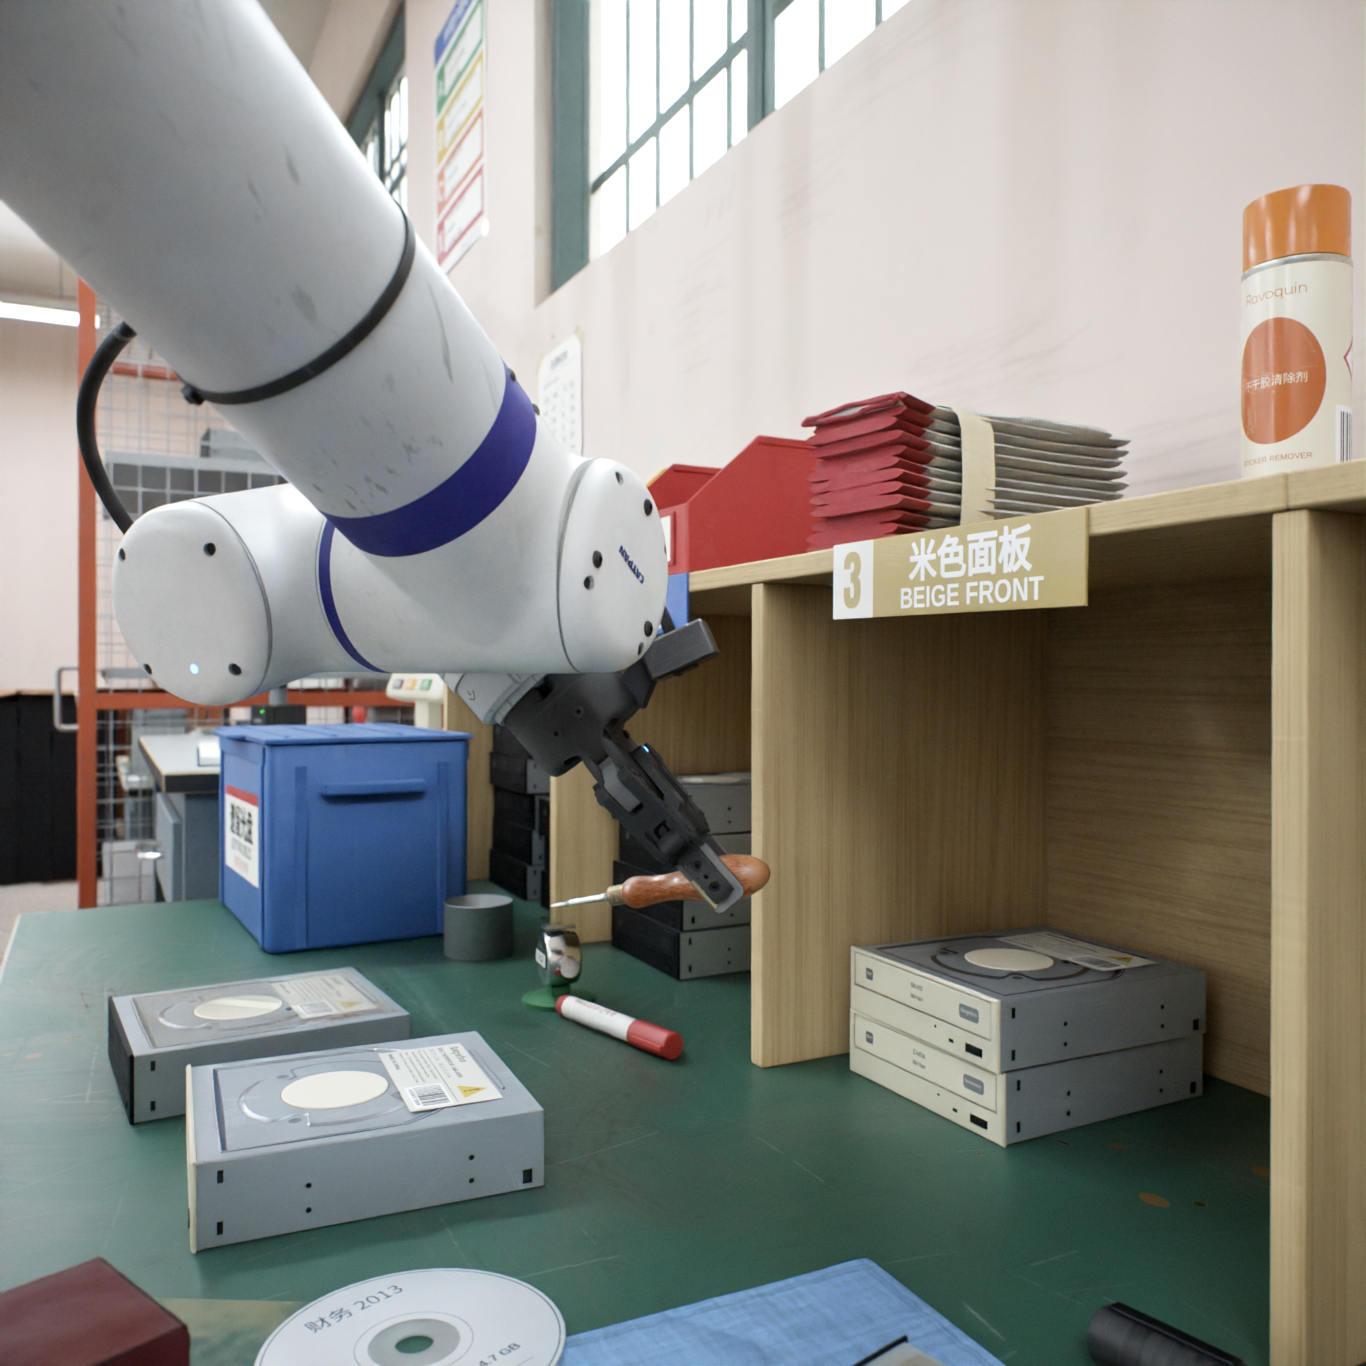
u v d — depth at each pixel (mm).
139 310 363
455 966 1055
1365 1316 447
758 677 785
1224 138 839
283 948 1097
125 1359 362
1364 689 446
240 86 329
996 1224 561
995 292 1052
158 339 376
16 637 6973
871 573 664
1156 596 808
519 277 2232
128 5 299
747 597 930
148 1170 620
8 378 6949
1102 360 941
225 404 397
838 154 1274
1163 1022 708
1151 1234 551
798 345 1347
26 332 6991
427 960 1077
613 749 669
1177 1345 418
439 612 507
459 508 451
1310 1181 432
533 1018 896
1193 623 780
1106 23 937
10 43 290
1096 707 856
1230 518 459
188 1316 479
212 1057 706
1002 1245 540
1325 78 770
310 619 550
